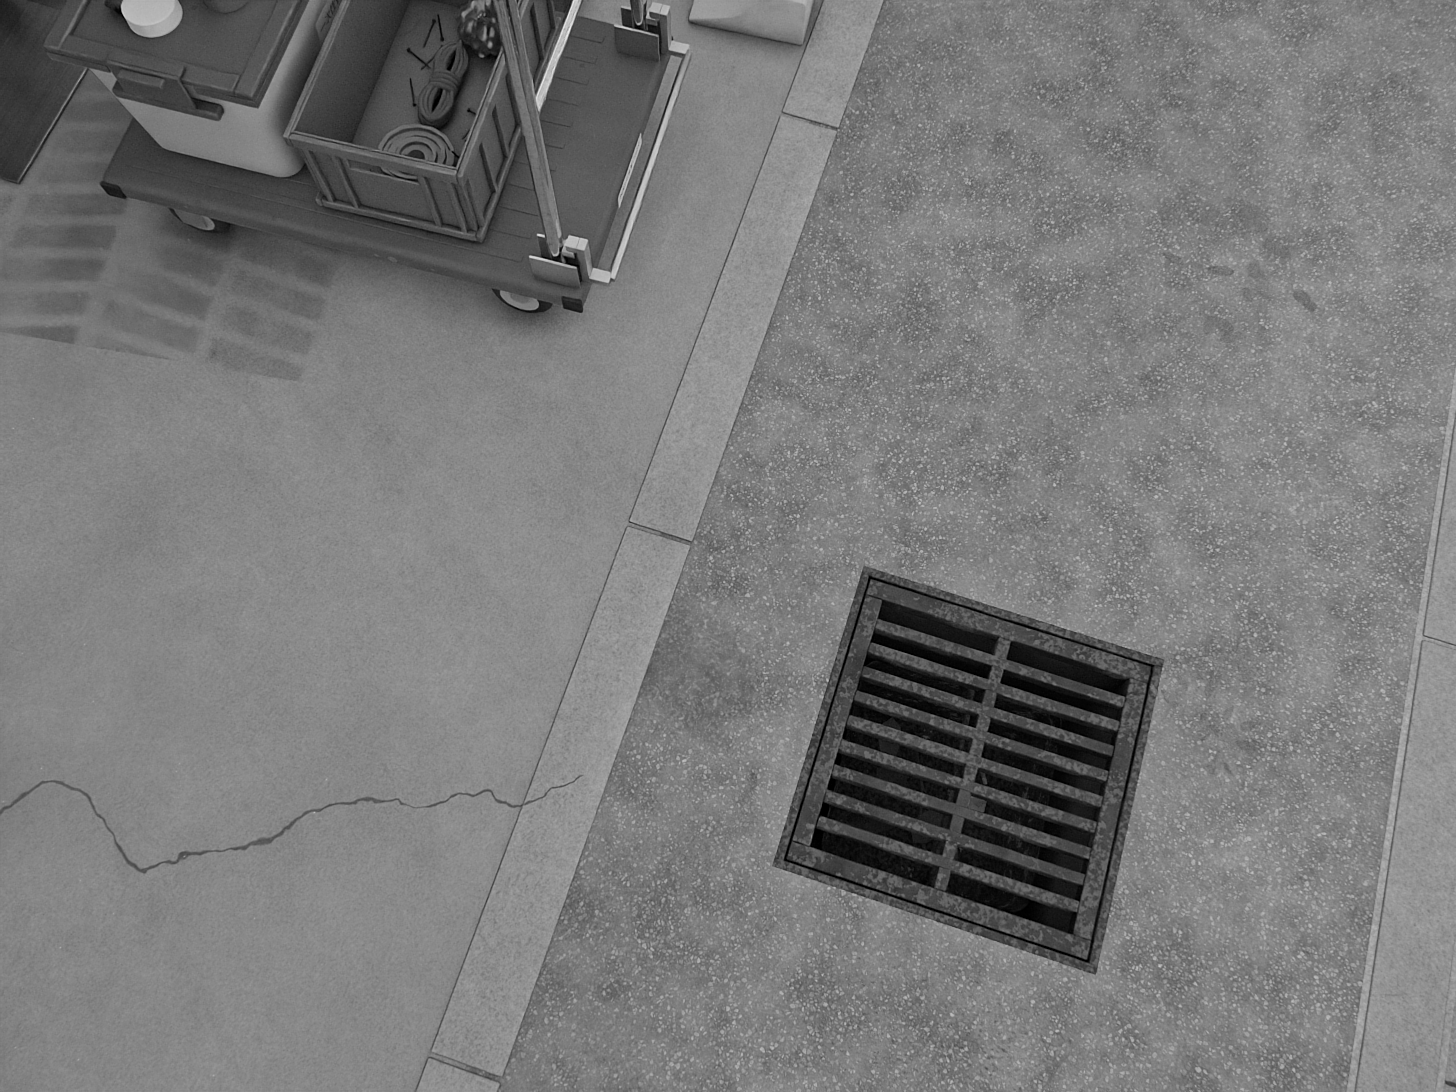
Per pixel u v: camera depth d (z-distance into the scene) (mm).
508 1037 1590
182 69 1568
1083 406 1891
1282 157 2040
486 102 1650
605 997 1610
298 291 1932
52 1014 1593
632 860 1666
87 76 2053
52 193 1981
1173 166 2031
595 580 1790
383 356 1898
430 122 1793
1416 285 1968
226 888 1646
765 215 1986
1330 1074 1595
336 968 1616
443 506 1822
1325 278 1969
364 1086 1572
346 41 1717
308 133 1672
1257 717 1742
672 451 1853
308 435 1855
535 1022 1599
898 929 1643
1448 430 1887
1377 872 1677
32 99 2030
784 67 2082
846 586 1793
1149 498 1844
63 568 1783
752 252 1964
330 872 1654
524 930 1632
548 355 1904
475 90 1843
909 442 1867
